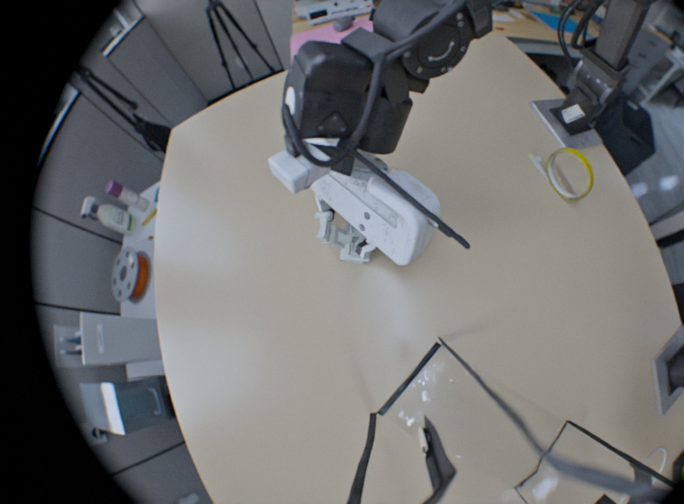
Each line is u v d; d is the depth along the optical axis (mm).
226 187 381
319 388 287
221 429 259
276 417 272
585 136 395
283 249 344
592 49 239
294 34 715
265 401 279
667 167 1433
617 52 197
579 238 343
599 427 248
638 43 995
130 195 551
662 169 1421
